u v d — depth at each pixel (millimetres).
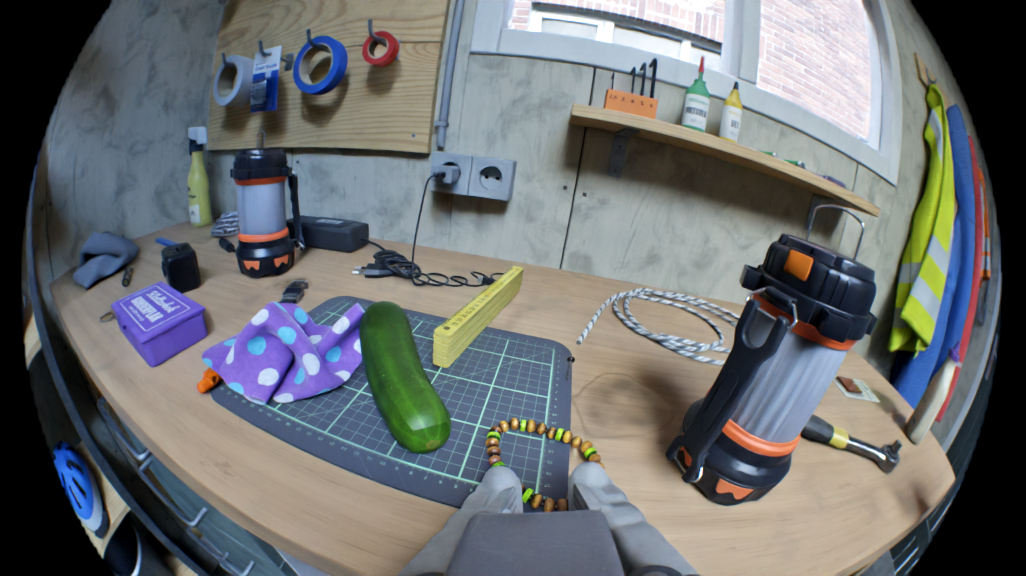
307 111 550
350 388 247
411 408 188
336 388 243
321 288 408
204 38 469
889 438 212
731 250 558
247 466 157
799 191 491
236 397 203
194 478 132
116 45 199
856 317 116
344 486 169
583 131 526
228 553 402
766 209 518
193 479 134
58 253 220
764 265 171
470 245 629
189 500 286
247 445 172
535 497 173
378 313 261
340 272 465
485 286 493
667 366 349
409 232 636
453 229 622
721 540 152
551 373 309
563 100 511
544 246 610
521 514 65
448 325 294
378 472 181
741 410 171
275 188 383
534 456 214
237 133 582
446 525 115
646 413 272
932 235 347
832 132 427
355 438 202
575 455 222
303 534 131
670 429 254
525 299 469
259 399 208
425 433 181
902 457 176
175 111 485
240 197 360
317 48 449
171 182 543
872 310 535
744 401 170
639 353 369
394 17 467
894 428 226
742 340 158
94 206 319
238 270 415
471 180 539
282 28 483
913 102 317
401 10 461
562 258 626
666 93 479
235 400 200
